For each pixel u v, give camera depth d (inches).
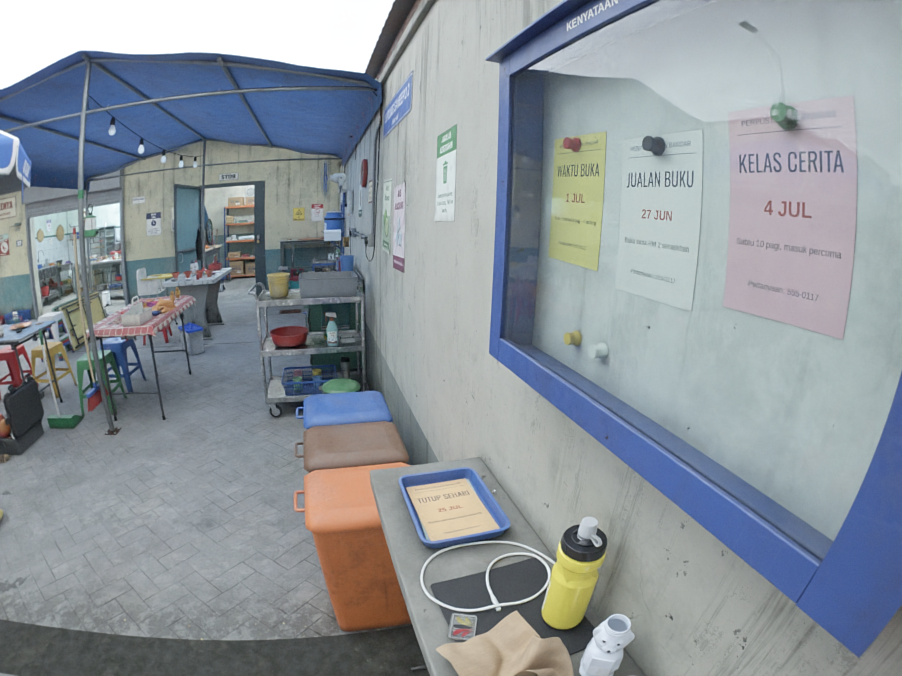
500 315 30.09
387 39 113.69
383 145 96.44
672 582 17.90
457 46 43.97
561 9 17.53
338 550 46.07
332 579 47.39
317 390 123.16
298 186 264.45
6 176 59.59
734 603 13.79
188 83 96.28
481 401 44.10
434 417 62.57
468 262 45.59
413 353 73.62
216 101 119.29
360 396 78.04
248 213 383.64
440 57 50.53
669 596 17.94
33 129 88.69
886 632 6.92
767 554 9.88
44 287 266.76
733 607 13.79
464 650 20.73
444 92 49.85
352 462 57.59
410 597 25.90
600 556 20.62
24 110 74.08
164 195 236.28
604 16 15.33
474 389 45.92
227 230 381.30
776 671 10.64
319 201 271.58
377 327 114.68
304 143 192.51
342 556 46.53
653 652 18.29
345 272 126.74
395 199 83.07
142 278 193.31
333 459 57.22
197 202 239.88
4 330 89.98
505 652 21.14
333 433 64.00
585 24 16.79
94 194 215.10
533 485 33.52
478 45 38.06
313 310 135.11
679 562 17.64
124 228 232.09
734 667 12.79
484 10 35.56
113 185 215.00
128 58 71.81
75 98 84.15
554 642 19.50
